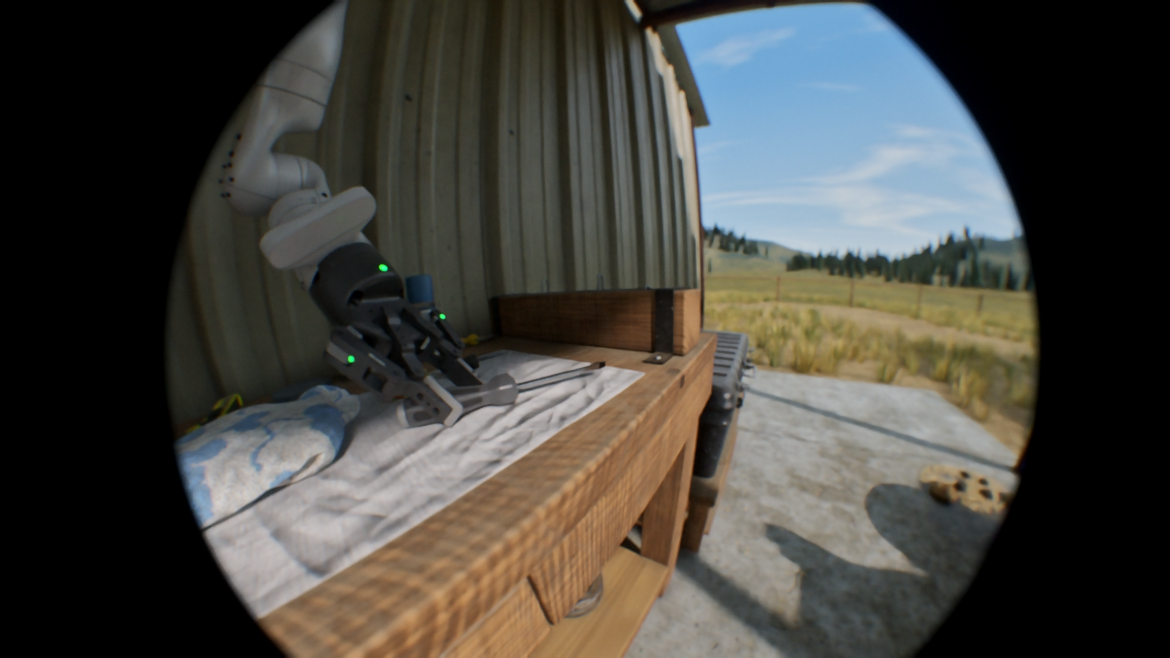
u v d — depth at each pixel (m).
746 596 0.583
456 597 0.072
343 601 0.052
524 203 0.693
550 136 0.728
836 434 1.306
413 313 0.195
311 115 0.125
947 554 0.413
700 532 0.749
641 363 0.333
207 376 0.175
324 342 0.339
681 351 0.348
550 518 0.119
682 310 0.333
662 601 0.622
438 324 0.237
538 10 0.537
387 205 0.377
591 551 0.163
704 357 0.398
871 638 0.326
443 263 0.530
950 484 0.658
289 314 0.280
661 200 1.495
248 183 0.105
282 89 0.090
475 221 0.580
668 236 1.715
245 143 0.091
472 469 0.140
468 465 0.143
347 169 0.315
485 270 0.626
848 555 0.597
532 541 0.108
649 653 0.468
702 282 2.594
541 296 0.471
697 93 1.890
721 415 0.636
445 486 0.123
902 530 0.588
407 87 0.350
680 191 1.908
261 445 0.090
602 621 0.439
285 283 0.269
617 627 0.423
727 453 0.836
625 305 0.379
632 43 1.074
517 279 0.722
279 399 0.213
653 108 1.323
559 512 0.124
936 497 0.635
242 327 0.218
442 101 0.423
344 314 0.145
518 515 0.109
